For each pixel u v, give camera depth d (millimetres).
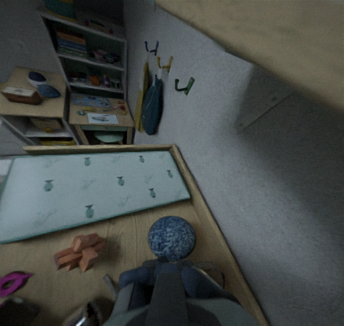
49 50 916
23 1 704
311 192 158
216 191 312
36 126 944
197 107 326
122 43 898
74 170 289
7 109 701
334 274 151
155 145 407
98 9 903
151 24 493
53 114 781
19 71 918
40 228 215
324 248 155
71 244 232
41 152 294
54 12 671
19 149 971
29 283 200
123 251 261
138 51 694
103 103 1071
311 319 178
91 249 215
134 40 729
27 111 735
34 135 897
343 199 136
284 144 175
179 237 250
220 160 284
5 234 197
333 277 152
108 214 260
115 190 292
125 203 281
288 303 203
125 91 1167
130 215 306
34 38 844
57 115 786
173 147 430
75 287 212
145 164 364
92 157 323
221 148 276
